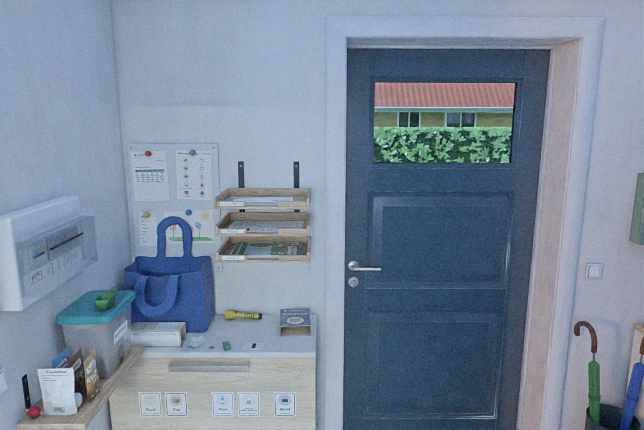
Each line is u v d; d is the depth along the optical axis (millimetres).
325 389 2287
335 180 2087
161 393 1893
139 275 1940
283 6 1958
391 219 2389
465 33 1975
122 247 2061
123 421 1915
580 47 2000
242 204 1843
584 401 2324
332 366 2260
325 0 1955
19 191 1359
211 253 2148
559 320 2226
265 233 1875
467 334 2514
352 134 2301
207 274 2068
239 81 2014
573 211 2124
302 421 1923
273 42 1985
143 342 1892
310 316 2186
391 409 2604
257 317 2141
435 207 2379
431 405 2594
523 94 2272
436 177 2346
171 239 2133
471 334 2514
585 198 2127
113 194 1971
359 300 2468
